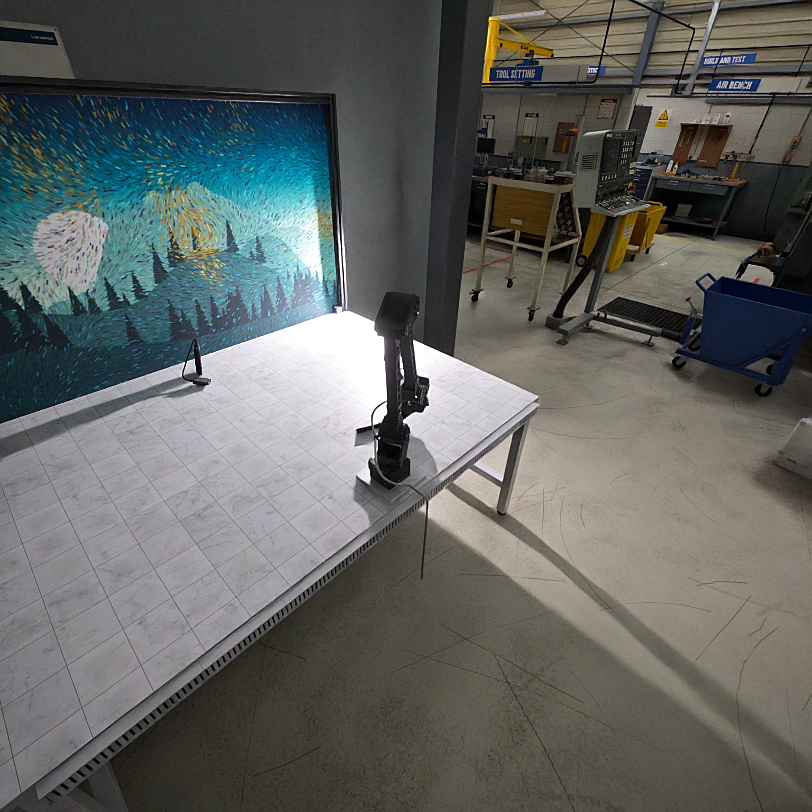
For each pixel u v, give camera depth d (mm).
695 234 7620
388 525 1228
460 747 1388
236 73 1767
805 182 6115
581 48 10550
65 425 1548
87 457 1413
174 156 1589
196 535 1169
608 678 1570
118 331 1699
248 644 974
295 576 1075
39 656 906
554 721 1455
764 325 3000
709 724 1459
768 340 3018
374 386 1819
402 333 1036
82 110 1359
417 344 2156
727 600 1837
